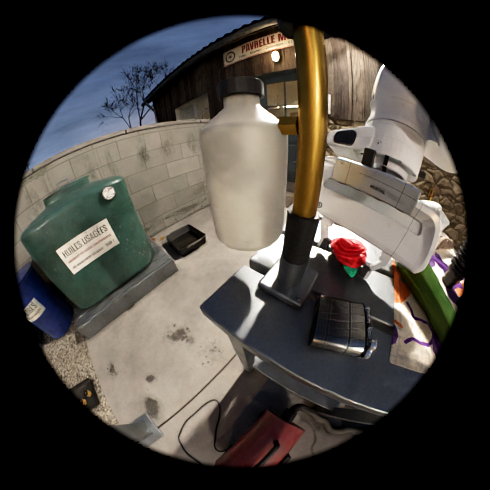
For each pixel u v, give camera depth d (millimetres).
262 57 1264
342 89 1063
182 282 1158
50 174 606
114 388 458
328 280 180
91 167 917
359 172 109
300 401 465
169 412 426
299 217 117
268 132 89
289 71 1306
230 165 103
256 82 78
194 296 1049
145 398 463
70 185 559
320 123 72
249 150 95
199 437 333
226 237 150
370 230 146
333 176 134
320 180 99
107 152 984
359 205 154
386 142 96
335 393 77
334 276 184
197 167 1911
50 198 469
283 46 996
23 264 512
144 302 998
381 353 91
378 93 85
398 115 75
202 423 399
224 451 251
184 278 1192
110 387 454
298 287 165
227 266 1277
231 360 689
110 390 439
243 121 84
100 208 677
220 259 1351
